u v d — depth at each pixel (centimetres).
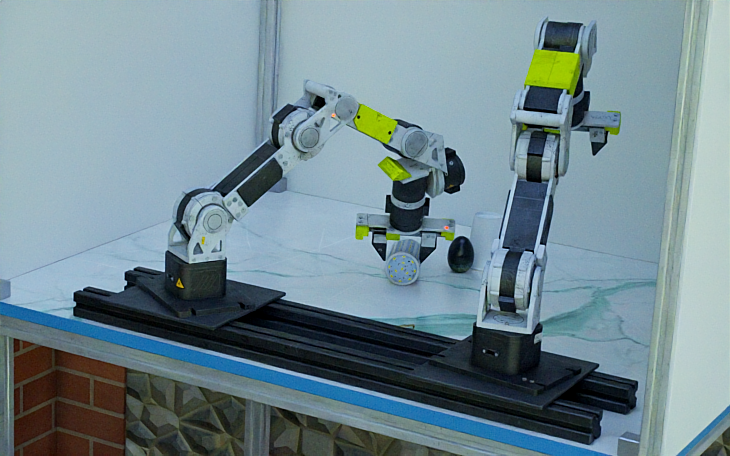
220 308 273.3
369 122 284.4
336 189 355.8
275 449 388.0
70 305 287.8
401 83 343.2
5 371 295.5
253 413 373.6
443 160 292.8
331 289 302.2
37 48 294.1
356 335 274.3
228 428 393.0
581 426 243.8
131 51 316.9
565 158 259.3
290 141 278.7
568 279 314.1
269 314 280.6
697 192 227.8
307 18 350.1
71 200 309.7
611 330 289.2
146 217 330.5
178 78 331.2
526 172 259.3
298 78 354.3
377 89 346.1
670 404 234.7
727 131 234.2
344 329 274.3
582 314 296.2
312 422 381.6
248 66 351.5
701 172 227.7
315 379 261.8
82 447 414.2
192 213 273.5
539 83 260.8
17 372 399.7
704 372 245.7
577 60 263.3
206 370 272.0
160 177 332.1
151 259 313.2
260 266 312.5
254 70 353.7
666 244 229.6
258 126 357.9
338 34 347.5
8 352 294.4
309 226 337.7
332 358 260.4
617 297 305.8
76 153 308.5
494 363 252.7
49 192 303.9
